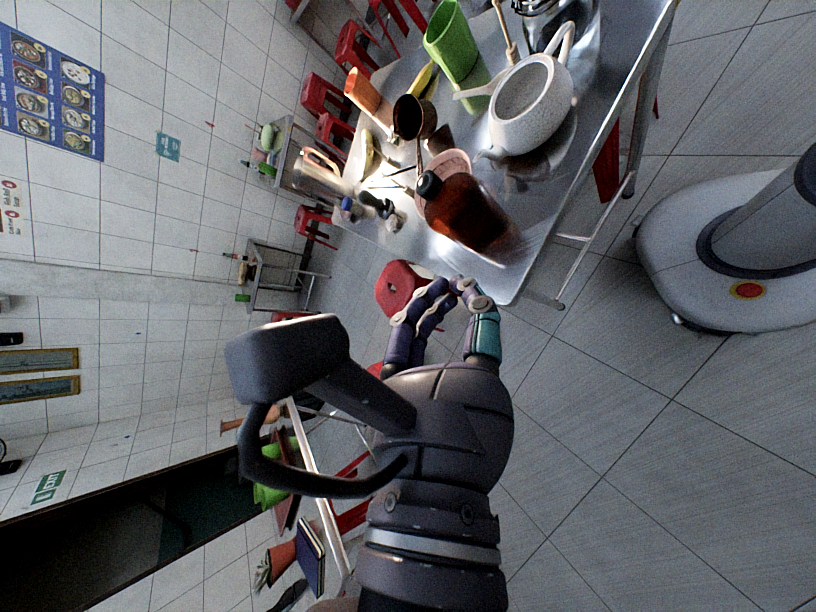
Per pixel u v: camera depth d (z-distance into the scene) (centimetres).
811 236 31.9
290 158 248.2
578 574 83.2
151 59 167.0
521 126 32.7
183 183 205.6
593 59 32.9
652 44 29.5
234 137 213.1
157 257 216.6
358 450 188.8
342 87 249.2
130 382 247.6
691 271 54.8
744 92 66.9
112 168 177.7
